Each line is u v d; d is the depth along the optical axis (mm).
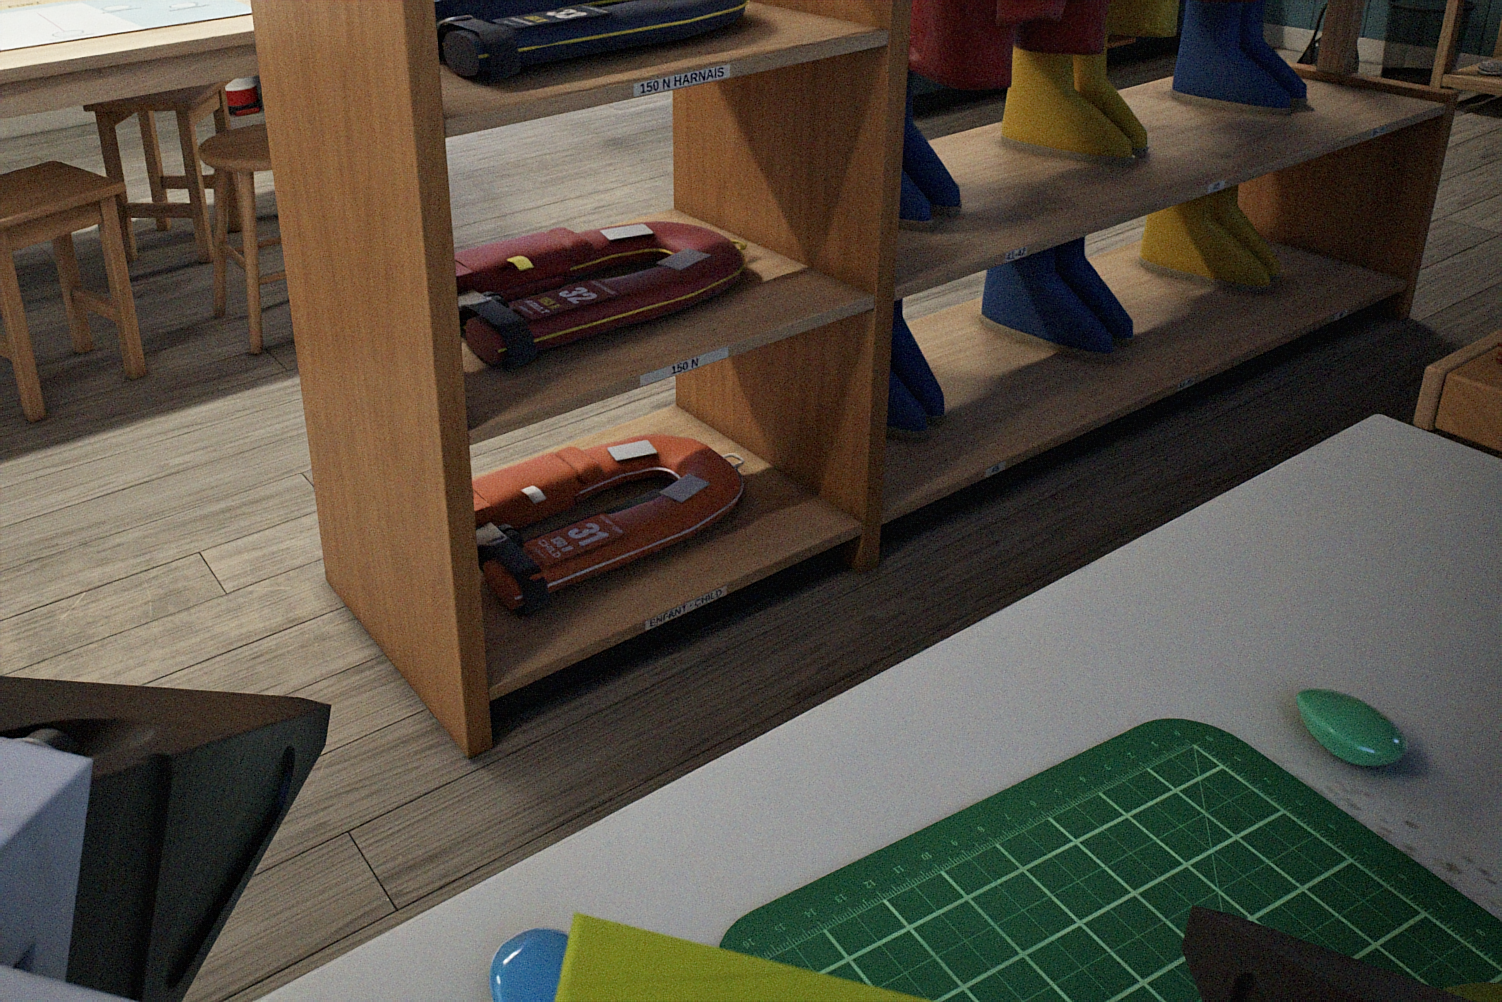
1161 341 2623
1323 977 109
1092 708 532
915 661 564
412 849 1631
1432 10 4452
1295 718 521
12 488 2496
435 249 1498
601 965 56
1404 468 687
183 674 1964
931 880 453
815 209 1998
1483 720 515
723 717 1823
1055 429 2320
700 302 1934
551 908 453
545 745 1789
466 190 4038
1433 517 644
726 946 432
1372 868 449
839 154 1923
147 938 102
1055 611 591
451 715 1786
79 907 87
